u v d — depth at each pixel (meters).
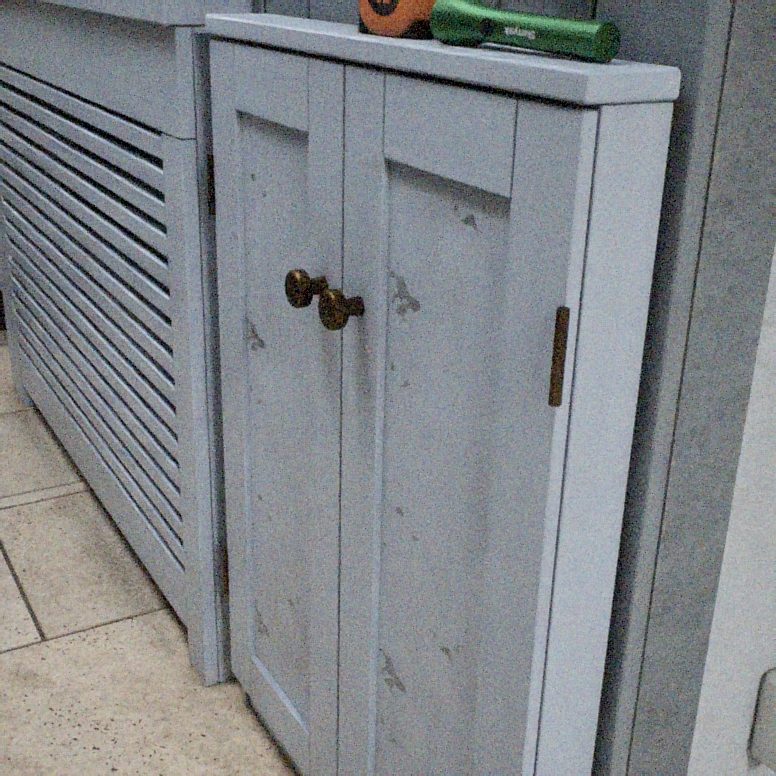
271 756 1.221
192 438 1.208
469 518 0.755
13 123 1.771
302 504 1.018
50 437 2.007
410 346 0.787
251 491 1.135
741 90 0.603
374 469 0.858
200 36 1.053
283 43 0.864
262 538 1.130
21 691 1.316
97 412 1.619
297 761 1.131
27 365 2.029
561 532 0.674
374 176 0.777
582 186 0.586
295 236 0.930
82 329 1.588
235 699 1.313
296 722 1.113
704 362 0.666
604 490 0.680
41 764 1.199
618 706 0.749
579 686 0.736
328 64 0.810
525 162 0.620
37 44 1.534
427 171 0.715
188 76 1.061
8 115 1.796
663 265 0.637
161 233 1.190
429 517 0.805
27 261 1.869
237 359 1.086
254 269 1.025
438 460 0.779
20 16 1.597
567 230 0.597
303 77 0.850
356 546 0.911
